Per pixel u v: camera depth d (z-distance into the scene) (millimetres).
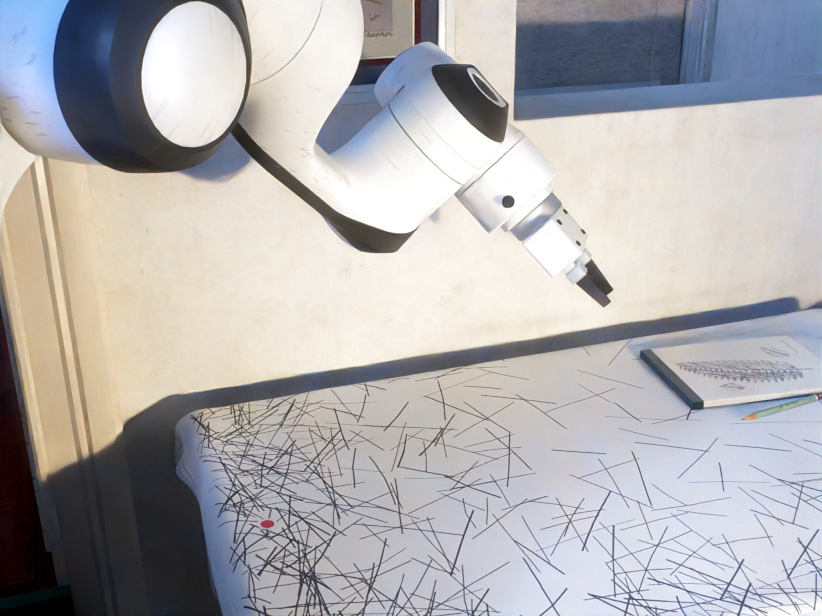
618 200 1334
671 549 902
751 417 1120
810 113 1390
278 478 1019
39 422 1159
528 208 904
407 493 991
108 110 437
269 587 853
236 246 1177
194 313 1190
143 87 437
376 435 1099
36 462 1174
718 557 891
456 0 1160
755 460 1043
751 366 1228
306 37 594
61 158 496
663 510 960
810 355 1256
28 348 1124
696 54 2245
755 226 1429
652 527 934
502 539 919
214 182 1141
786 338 1305
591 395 1183
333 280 1236
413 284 1276
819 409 1145
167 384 1211
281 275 1210
